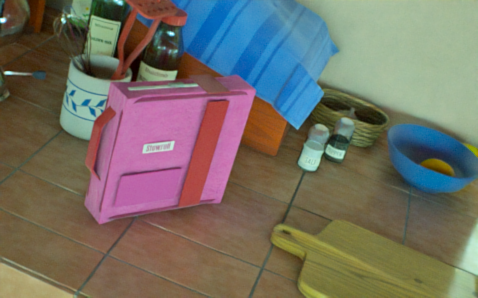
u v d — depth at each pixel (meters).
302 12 1.534
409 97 1.625
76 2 1.607
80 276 0.979
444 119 1.624
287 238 1.158
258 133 1.404
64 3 1.744
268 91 1.357
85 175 1.187
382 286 1.115
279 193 1.305
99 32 1.319
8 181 1.114
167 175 1.108
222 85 1.109
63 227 1.058
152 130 1.053
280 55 1.335
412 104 1.629
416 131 1.548
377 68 1.618
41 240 1.019
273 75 1.347
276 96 1.357
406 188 1.451
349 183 1.405
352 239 1.206
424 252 1.266
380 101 1.645
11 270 0.957
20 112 1.298
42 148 1.222
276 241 1.161
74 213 1.094
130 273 1.014
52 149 1.225
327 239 1.186
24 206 1.073
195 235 1.132
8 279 0.965
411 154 1.540
